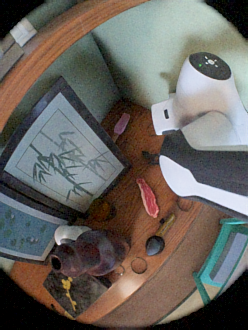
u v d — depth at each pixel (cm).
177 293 65.1
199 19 17.2
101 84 57.8
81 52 42.6
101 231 34.3
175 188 19.2
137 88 55.7
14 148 26.0
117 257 30.4
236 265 29.2
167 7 19.0
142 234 45.3
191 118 24.9
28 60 10.0
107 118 68.3
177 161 16.4
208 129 17.0
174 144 17.5
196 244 77.2
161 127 30.3
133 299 71.4
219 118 17.3
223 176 9.4
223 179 9.5
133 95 62.3
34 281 45.9
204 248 74.0
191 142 16.3
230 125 16.2
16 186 29.5
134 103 67.0
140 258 41.5
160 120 30.6
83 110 33.5
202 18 16.5
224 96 15.4
